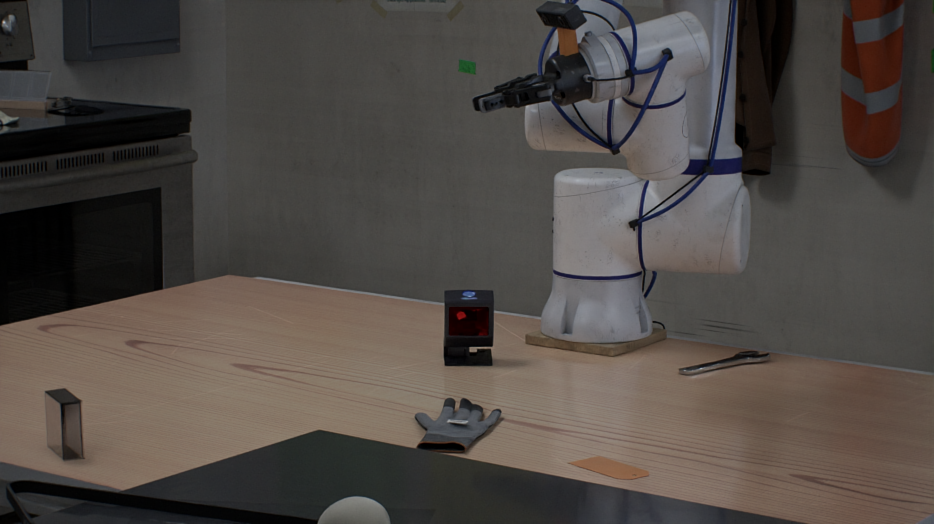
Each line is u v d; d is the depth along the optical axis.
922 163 5.325
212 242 6.665
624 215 3.840
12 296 5.534
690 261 3.836
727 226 3.793
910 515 2.904
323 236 6.491
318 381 3.655
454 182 6.177
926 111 5.298
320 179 6.466
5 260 4.891
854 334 5.502
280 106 6.518
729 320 5.713
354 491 2.319
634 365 3.780
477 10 6.045
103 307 4.254
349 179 6.401
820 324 5.556
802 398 3.547
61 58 6.081
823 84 5.453
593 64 3.315
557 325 3.895
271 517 2.193
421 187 6.249
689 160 3.482
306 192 6.506
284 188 6.555
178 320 4.136
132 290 5.434
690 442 3.277
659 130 3.404
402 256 6.325
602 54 3.321
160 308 4.247
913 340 5.407
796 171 5.534
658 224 3.823
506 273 6.116
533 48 5.954
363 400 3.527
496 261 6.130
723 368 3.758
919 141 5.321
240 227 6.682
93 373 3.703
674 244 3.822
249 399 3.530
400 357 3.835
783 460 3.177
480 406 3.450
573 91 3.319
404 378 3.679
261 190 6.610
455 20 6.095
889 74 5.196
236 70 6.602
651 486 3.044
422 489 2.328
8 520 5.132
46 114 5.218
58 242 5.561
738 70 5.402
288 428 3.350
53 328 4.060
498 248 6.120
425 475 2.381
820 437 3.305
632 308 3.892
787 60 5.503
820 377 3.693
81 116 5.174
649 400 3.533
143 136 5.193
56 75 6.073
